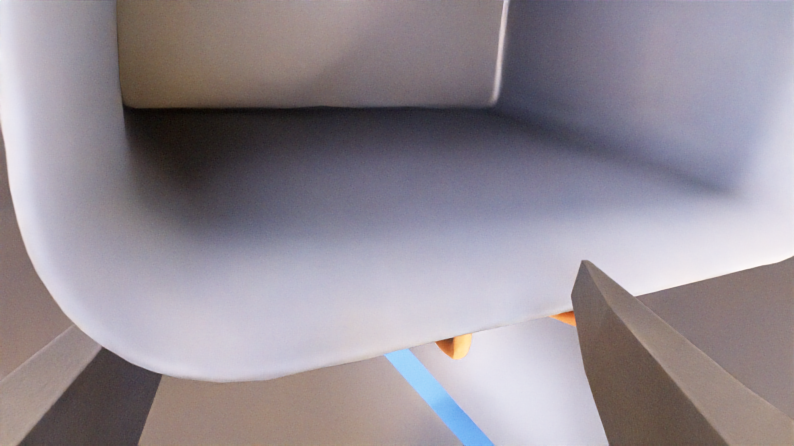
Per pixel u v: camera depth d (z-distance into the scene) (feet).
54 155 0.234
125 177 0.295
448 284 0.377
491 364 1.355
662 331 0.323
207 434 1.356
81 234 0.251
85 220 0.254
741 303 1.354
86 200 0.255
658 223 0.510
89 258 0.255
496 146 0.631
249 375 0.302
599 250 0.455
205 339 0.294
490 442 1.344
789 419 0.269
